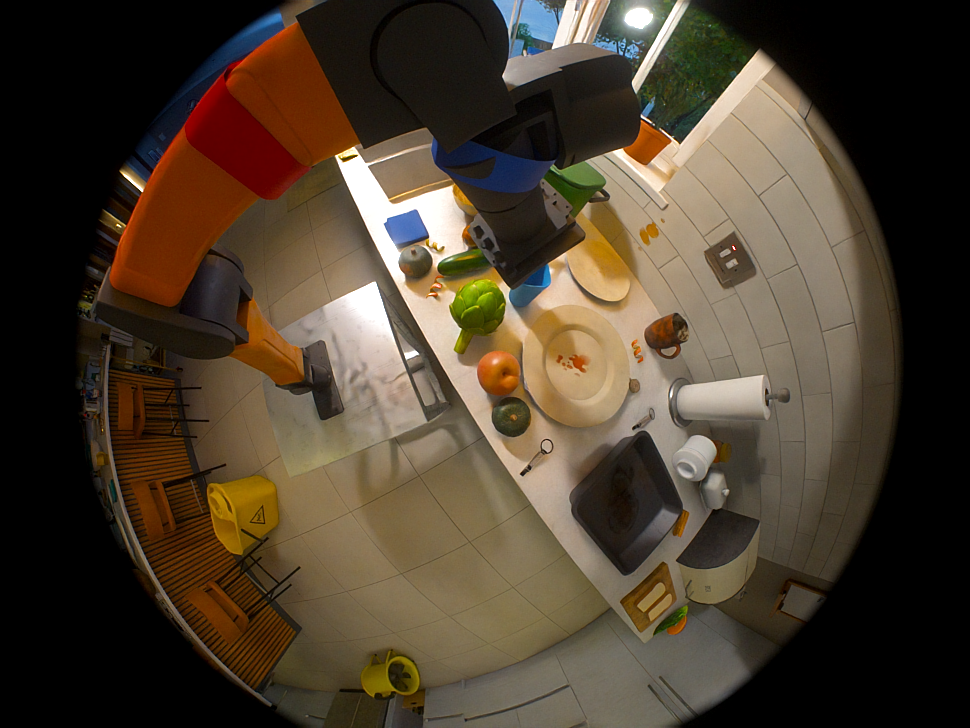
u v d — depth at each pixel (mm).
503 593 1003
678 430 422
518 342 403
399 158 553
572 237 175
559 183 350
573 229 173
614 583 319
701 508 390
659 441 407
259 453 951
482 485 1165
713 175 176
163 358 629
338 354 429
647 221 368
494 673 709
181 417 734
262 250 1227
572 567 1101
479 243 193
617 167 336
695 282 343
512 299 395
